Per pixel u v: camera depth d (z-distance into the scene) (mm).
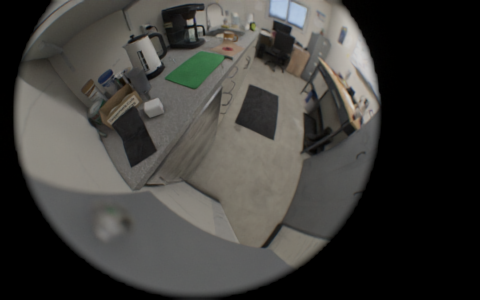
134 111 327
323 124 915
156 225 72
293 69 1693
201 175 1001
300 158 869
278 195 710
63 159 75
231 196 832
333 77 454
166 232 67
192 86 414
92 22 197
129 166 259
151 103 327
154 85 456
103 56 395
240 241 476
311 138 894
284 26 1329
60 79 191
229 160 1056
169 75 480
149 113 330
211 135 822
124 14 328
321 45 748
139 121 332
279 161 934
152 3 415
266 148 1058
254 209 693
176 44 661
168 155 338
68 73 235
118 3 184
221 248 60
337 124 550
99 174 161
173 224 91
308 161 720
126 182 230
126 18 353
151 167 261
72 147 126
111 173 213
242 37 787
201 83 422
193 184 952
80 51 248
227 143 1168
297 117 1201
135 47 348
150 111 324
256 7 1447
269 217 581
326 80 608
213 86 407
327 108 868
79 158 130
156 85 453
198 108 366
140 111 376
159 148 288
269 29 1755
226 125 1298
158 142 281
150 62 434
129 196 95
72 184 61
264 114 1311
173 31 576
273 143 1073
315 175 486
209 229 224
